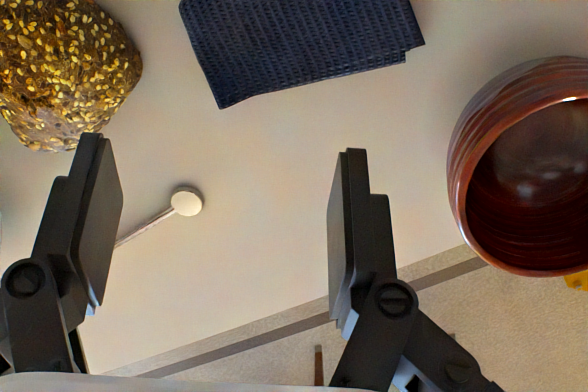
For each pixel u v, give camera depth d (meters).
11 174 0.393
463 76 0.337
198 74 0.343
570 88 0.253
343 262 0.139
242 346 1.927
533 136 0.340
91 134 0.150
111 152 0.156
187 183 0.392
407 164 0.376
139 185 0.395
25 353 0.115
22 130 0.336
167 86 0.348
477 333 1.846
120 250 0.432
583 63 0.271
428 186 0.385
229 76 0.327
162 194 0.398
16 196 0.405
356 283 0.138
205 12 0.306
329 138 0.366
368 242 0.138
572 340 1.858
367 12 0.304
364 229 0.140
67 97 0.313
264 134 0.367
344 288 0.142
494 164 0.348
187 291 0.455
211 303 0.462
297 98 0.350
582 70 0.262
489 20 0.315
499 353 1.905
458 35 0.321
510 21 0.314
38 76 0.301
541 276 0.319
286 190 0.392
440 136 0.362
